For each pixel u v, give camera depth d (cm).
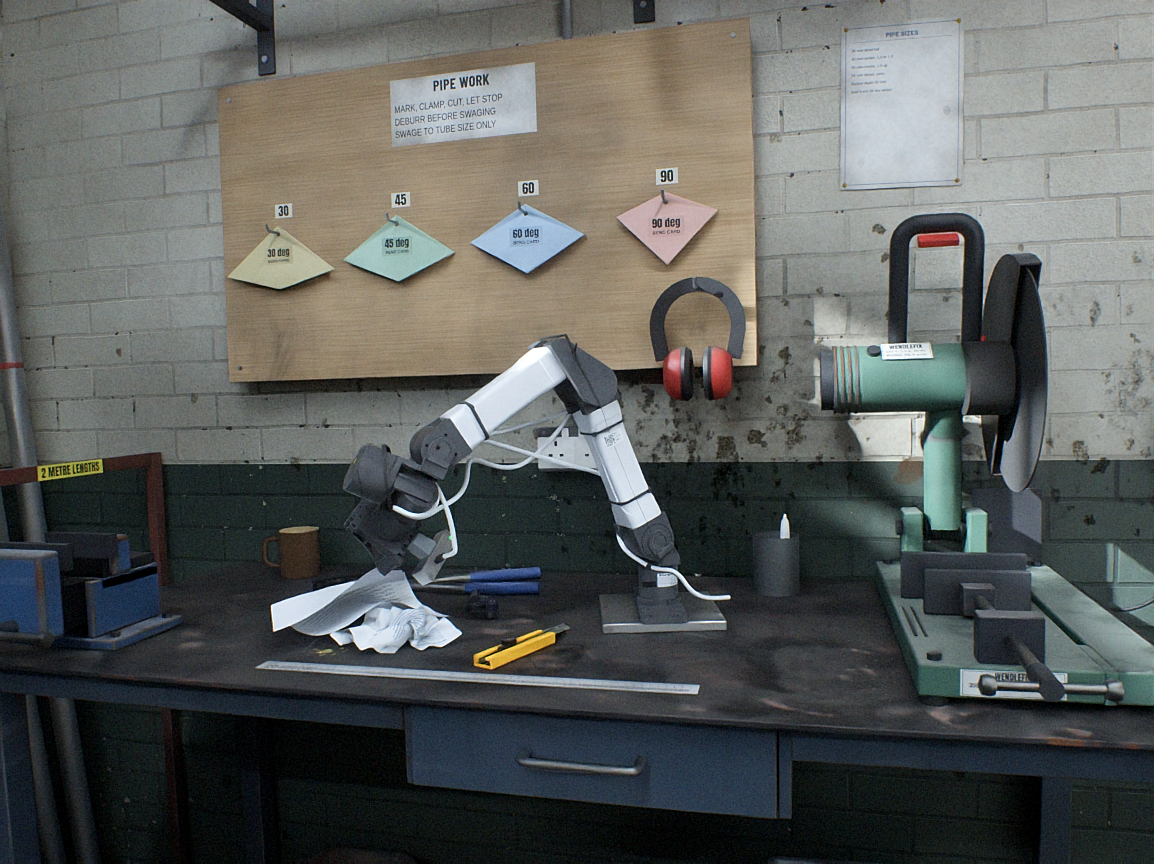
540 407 171.2
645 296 157.8
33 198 199.1
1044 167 146.0
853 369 135.5
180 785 195.7
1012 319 126.2
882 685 102.8
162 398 193.4
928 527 140.5
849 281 155.2
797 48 154.8
